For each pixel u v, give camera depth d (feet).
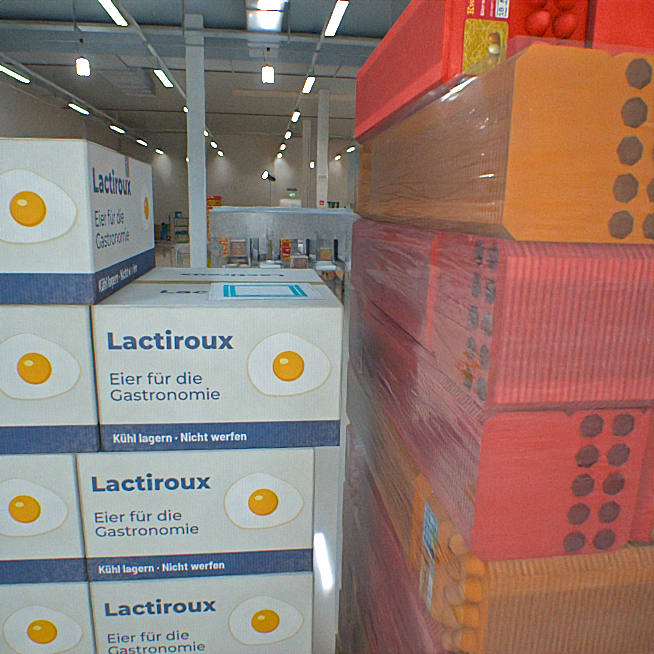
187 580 4.592
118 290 4.721
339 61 39.267
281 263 30.274
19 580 4.421
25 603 4.469
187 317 4.114
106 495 4.346
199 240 39.411
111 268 4.472
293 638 4.850
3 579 4.402
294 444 4.444
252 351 4.230
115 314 4.046
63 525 4.362
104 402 4.181
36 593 4.462
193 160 38.161
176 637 4.698
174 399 4.238
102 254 4.207
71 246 3.904
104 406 4.188
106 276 4.321
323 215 31.852
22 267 3.890
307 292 4.835
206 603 4.661
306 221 31.809
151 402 4.222
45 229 3.854
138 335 4.100
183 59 38.354
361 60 39.433
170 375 4.193
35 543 4.366
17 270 3.890
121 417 4.222
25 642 4.546
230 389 4.274
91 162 3.910
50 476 4.260
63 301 3.981
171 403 4.243
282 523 4.588
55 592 4.482
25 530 4.330
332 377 4.356
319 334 4.266
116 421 4.224
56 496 4.302
